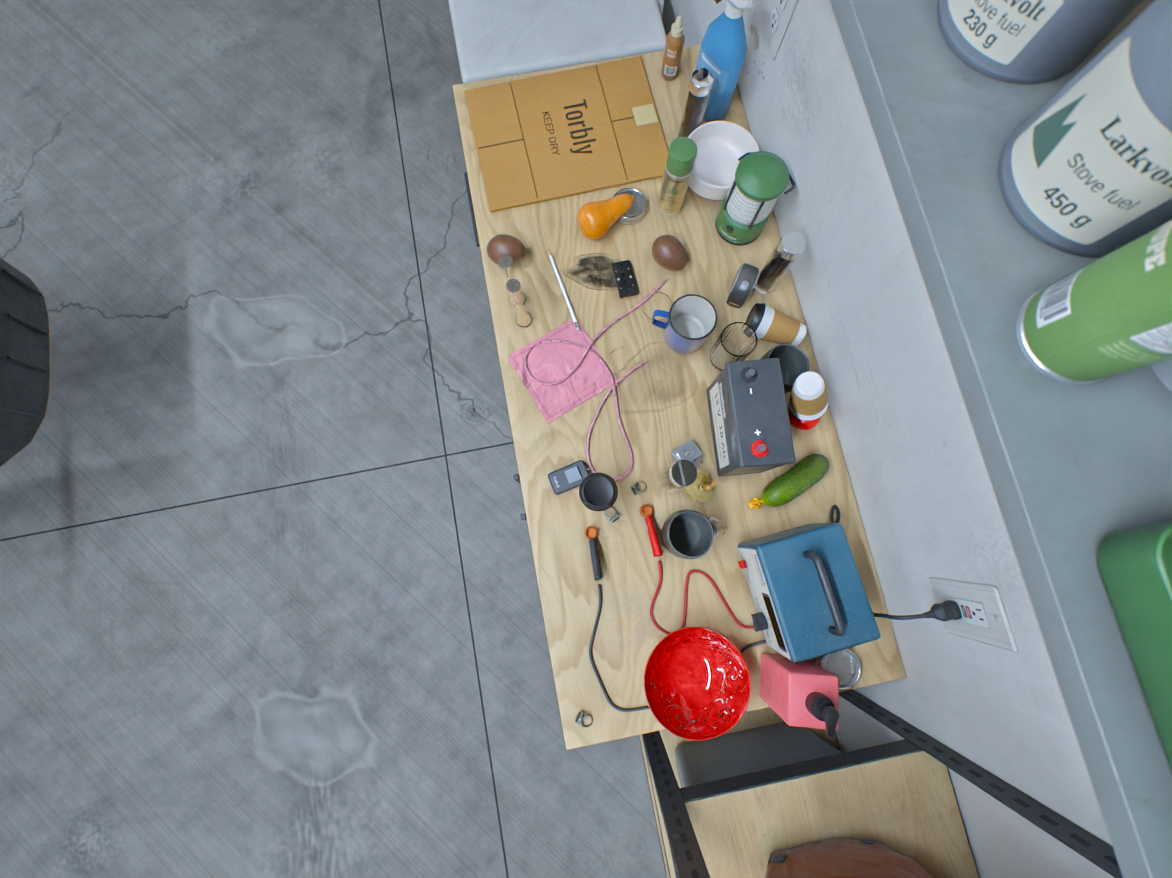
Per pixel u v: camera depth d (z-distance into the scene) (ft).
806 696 2.368
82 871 5.227
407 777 5.385
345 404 6.101
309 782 5.376
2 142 6.724
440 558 5.785
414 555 5.790
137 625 5.653
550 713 5.498
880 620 2.844
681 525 2.918
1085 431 0.963
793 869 2.312
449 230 6.507
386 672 5.569
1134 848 0.852
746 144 3.244
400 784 5.373
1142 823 0.846
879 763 2.571
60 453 5.992
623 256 3.232
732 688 2.670
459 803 5.342
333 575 5.750
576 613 2.849
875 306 2.469
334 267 6.414
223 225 6.515
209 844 5.272
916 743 2.638
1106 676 0.887
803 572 2.507
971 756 2.400
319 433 6.038
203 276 6.391
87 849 5.262
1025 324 0.978
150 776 5.384
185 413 6.079
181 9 7.098
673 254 3.048
